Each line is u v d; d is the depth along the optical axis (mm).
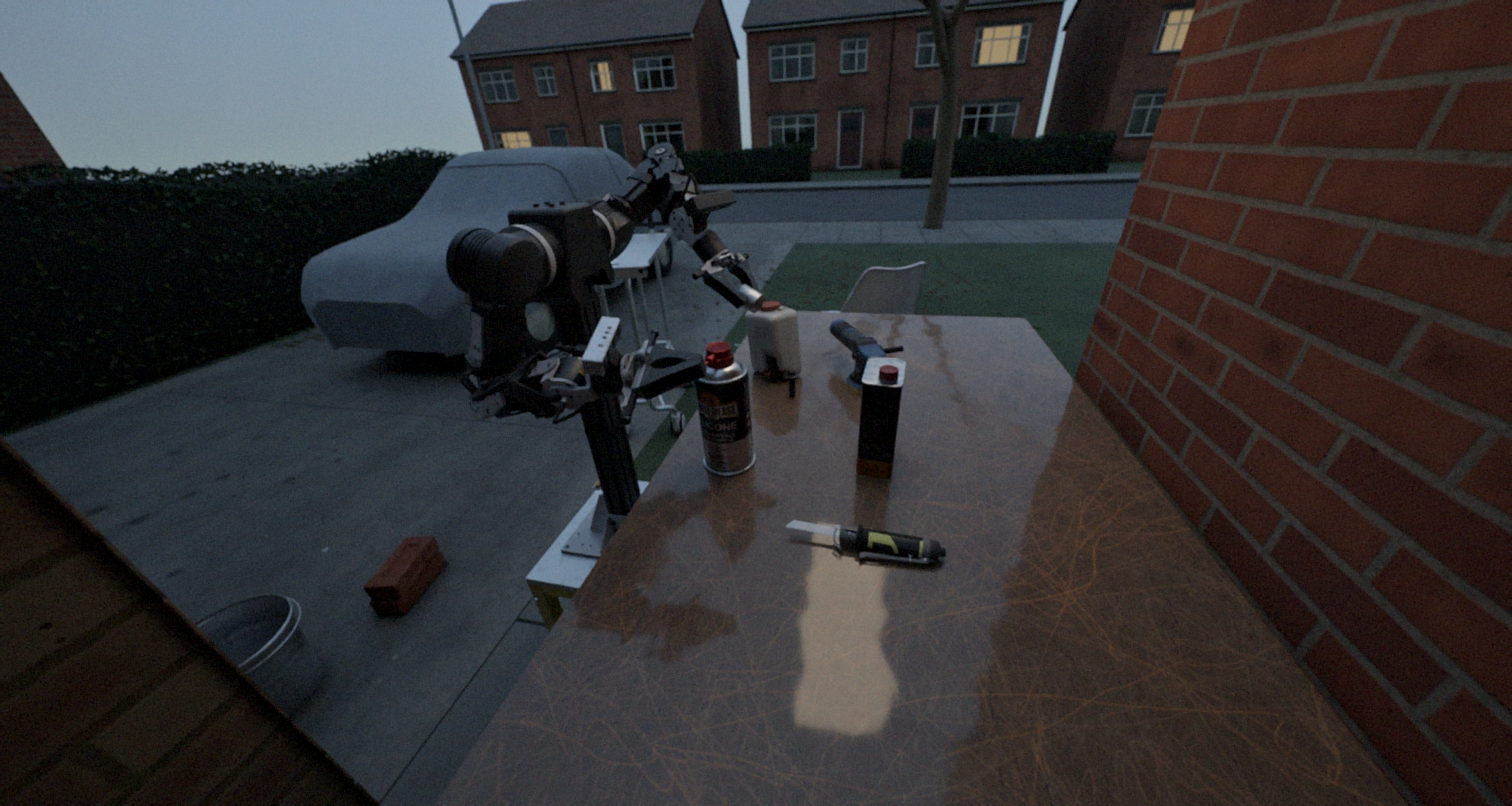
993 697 503
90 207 2904
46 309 2799
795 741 474
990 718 485
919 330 1442
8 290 2672
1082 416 979
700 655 558
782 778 447
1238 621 567
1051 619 580
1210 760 445
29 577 359
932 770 448
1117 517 724
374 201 4617
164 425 2695
